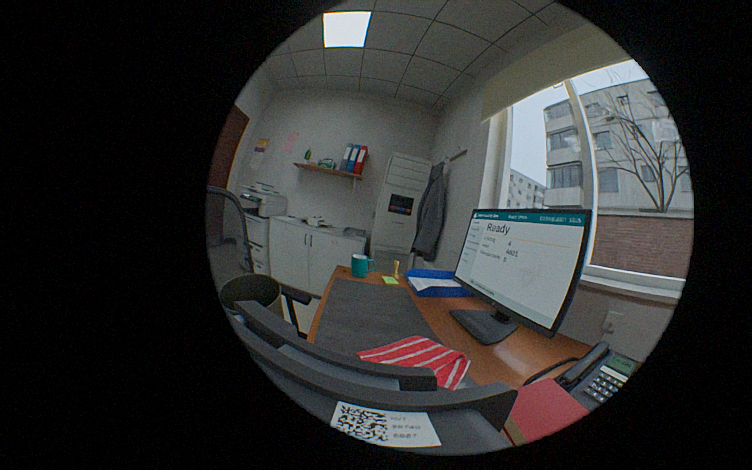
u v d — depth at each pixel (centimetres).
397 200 188.4
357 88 173.9
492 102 102.6
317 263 132.3
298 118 145.0
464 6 44.0
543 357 28.1
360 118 192.5
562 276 31.8
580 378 12.5
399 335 35.8
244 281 17.2
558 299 30.2
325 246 137.0
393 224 187.6
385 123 208.8
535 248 41.9
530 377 20.0
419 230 150.2
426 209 149.6
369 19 49.4
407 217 194.0
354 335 29.1
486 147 111.7
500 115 115.8
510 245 50.4
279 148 137.1
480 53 107.6
